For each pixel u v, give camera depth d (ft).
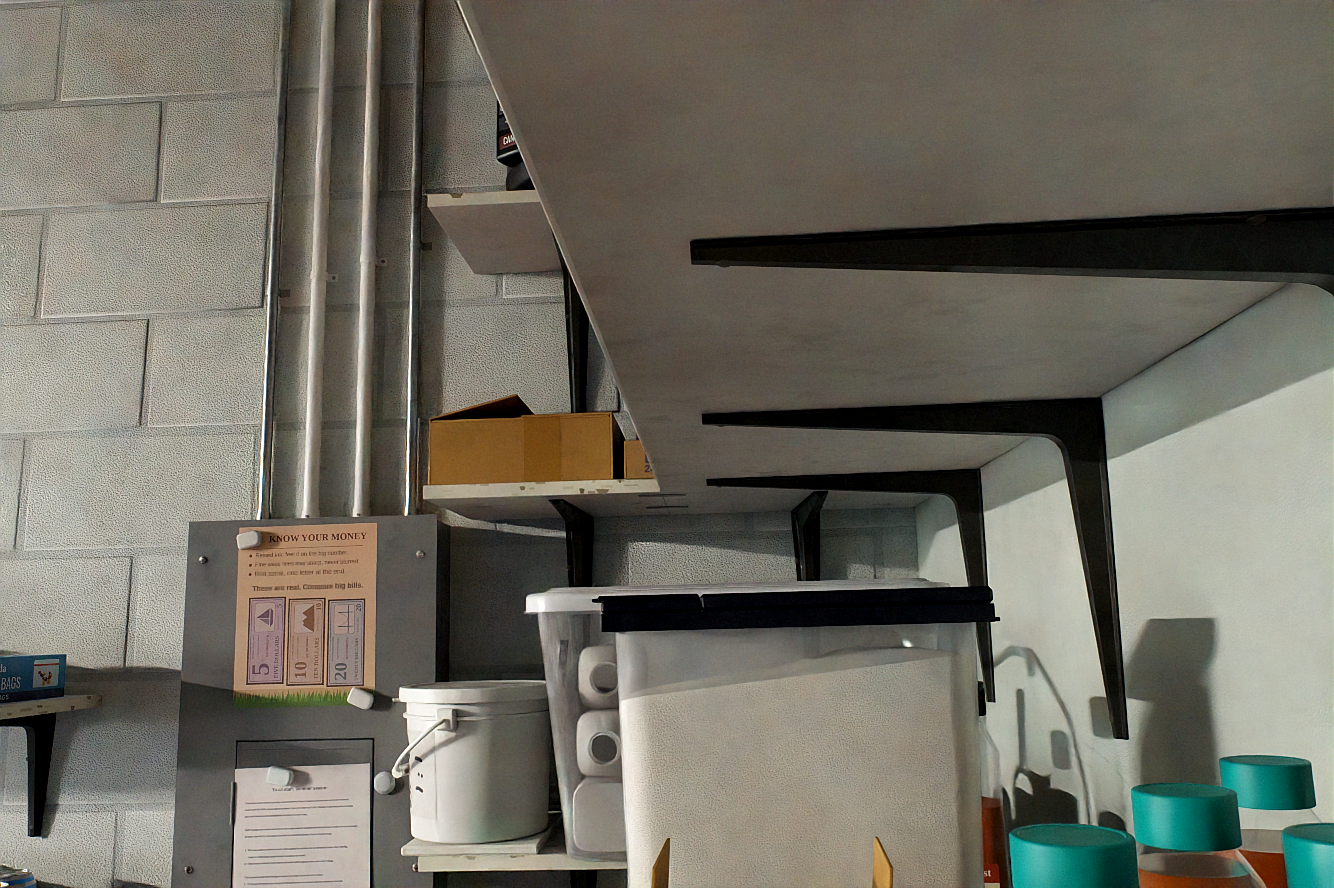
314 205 5.911
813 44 1.064
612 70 1.104
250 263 5.941
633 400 2.727
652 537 5.570
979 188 1.432
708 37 1.046
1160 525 2.487
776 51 1.075
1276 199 1.493
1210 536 2.236
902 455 3.761
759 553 5.524
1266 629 2.018
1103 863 1.059
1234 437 2.119
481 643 5.512
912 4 0.998
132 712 5.534
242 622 5.220
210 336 5.879
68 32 6.262
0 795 5.494
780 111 1.202
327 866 4.992
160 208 6.029
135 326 5.909
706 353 2.272
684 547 5.549
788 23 1.025
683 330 2.090
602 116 1.204
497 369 5.763
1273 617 1.991
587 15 1.003
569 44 1.052
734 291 1.853
